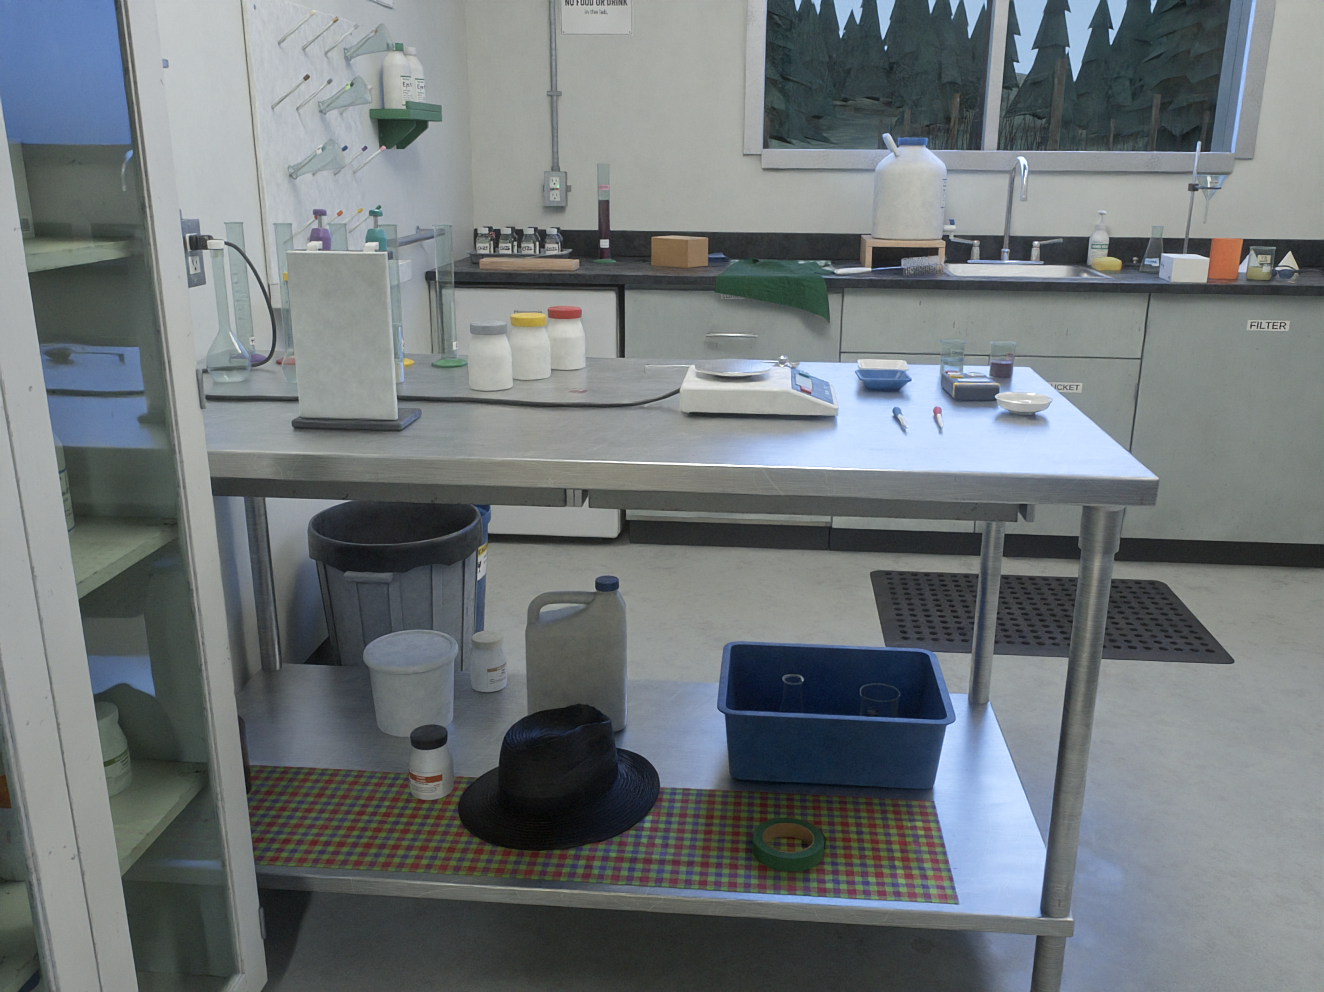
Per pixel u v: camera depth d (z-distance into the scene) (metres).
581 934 1.917
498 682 2.285
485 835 1.794
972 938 1.915
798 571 3.584
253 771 1.988
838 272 3.476
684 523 3.789
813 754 1.937
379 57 3.068
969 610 3.256
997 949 1.889
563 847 1.771
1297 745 2.550
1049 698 2.761
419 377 1.982
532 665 2.086
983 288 3.392
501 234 4.065
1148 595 3.378
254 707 2.217
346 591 2.465
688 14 3.824
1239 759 2.489
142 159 1.271
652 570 3.582
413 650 2.130
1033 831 1.831
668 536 3.807
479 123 3.983
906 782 1.942
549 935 1.914
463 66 3.882
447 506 2.734
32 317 1.085
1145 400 3.476
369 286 1.559
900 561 3.678
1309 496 3.518
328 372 1.599
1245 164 3.811
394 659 2.094
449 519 2.734
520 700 2.253
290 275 1.564
